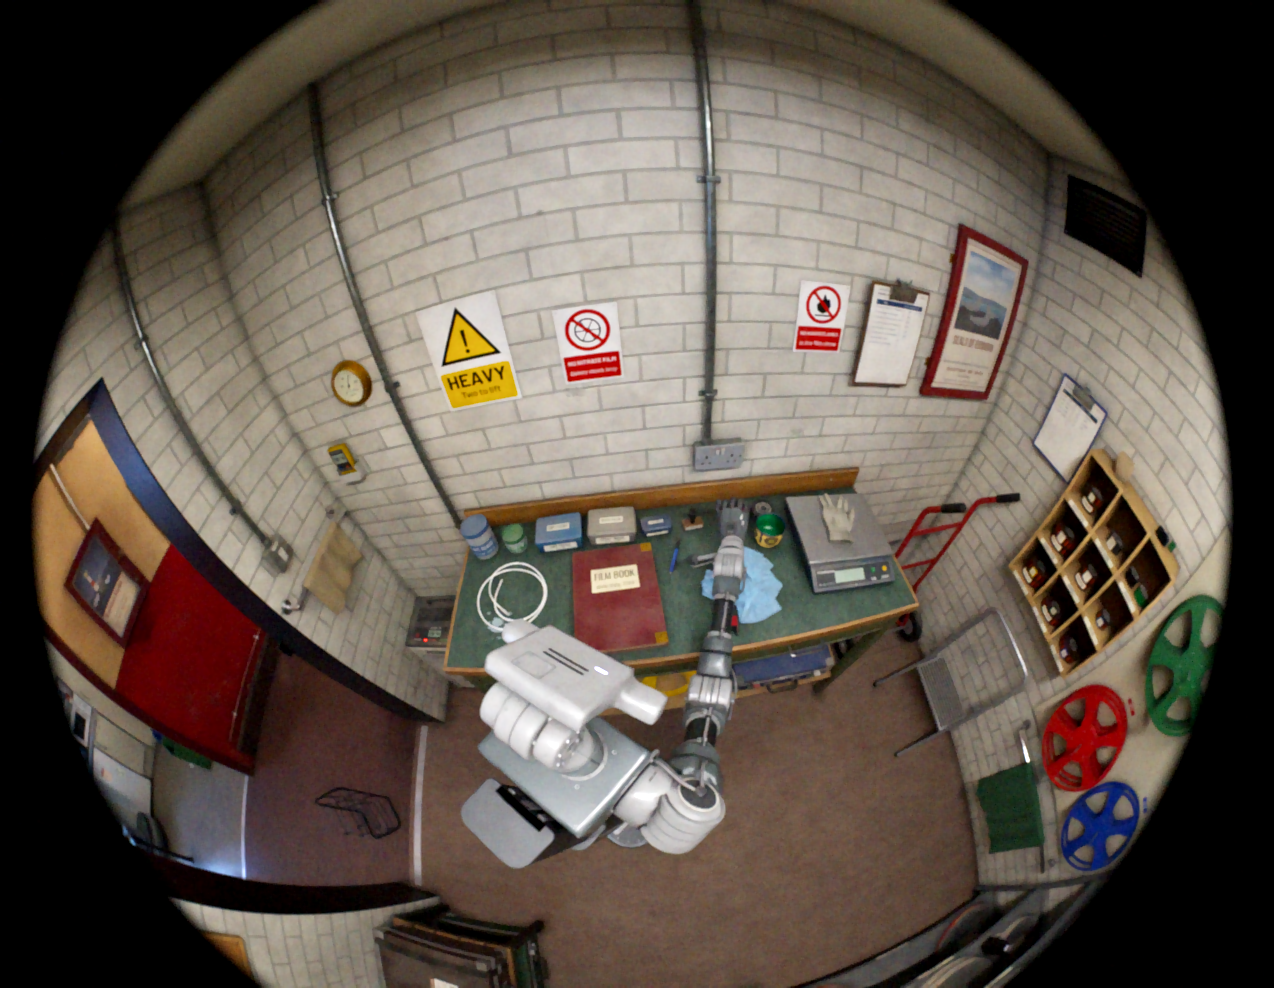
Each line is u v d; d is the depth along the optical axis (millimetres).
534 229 623
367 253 573
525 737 256
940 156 397
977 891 527
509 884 1017
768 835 1127
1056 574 644
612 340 835
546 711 262
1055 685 642
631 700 306
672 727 1538
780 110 417
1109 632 413
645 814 388
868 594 940
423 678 1495
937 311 749
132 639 536
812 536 1029
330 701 1593
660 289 752
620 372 900
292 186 366
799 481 1205
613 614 958
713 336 822
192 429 451
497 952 549
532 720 264
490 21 210
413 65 252
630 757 427
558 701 259
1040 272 529
